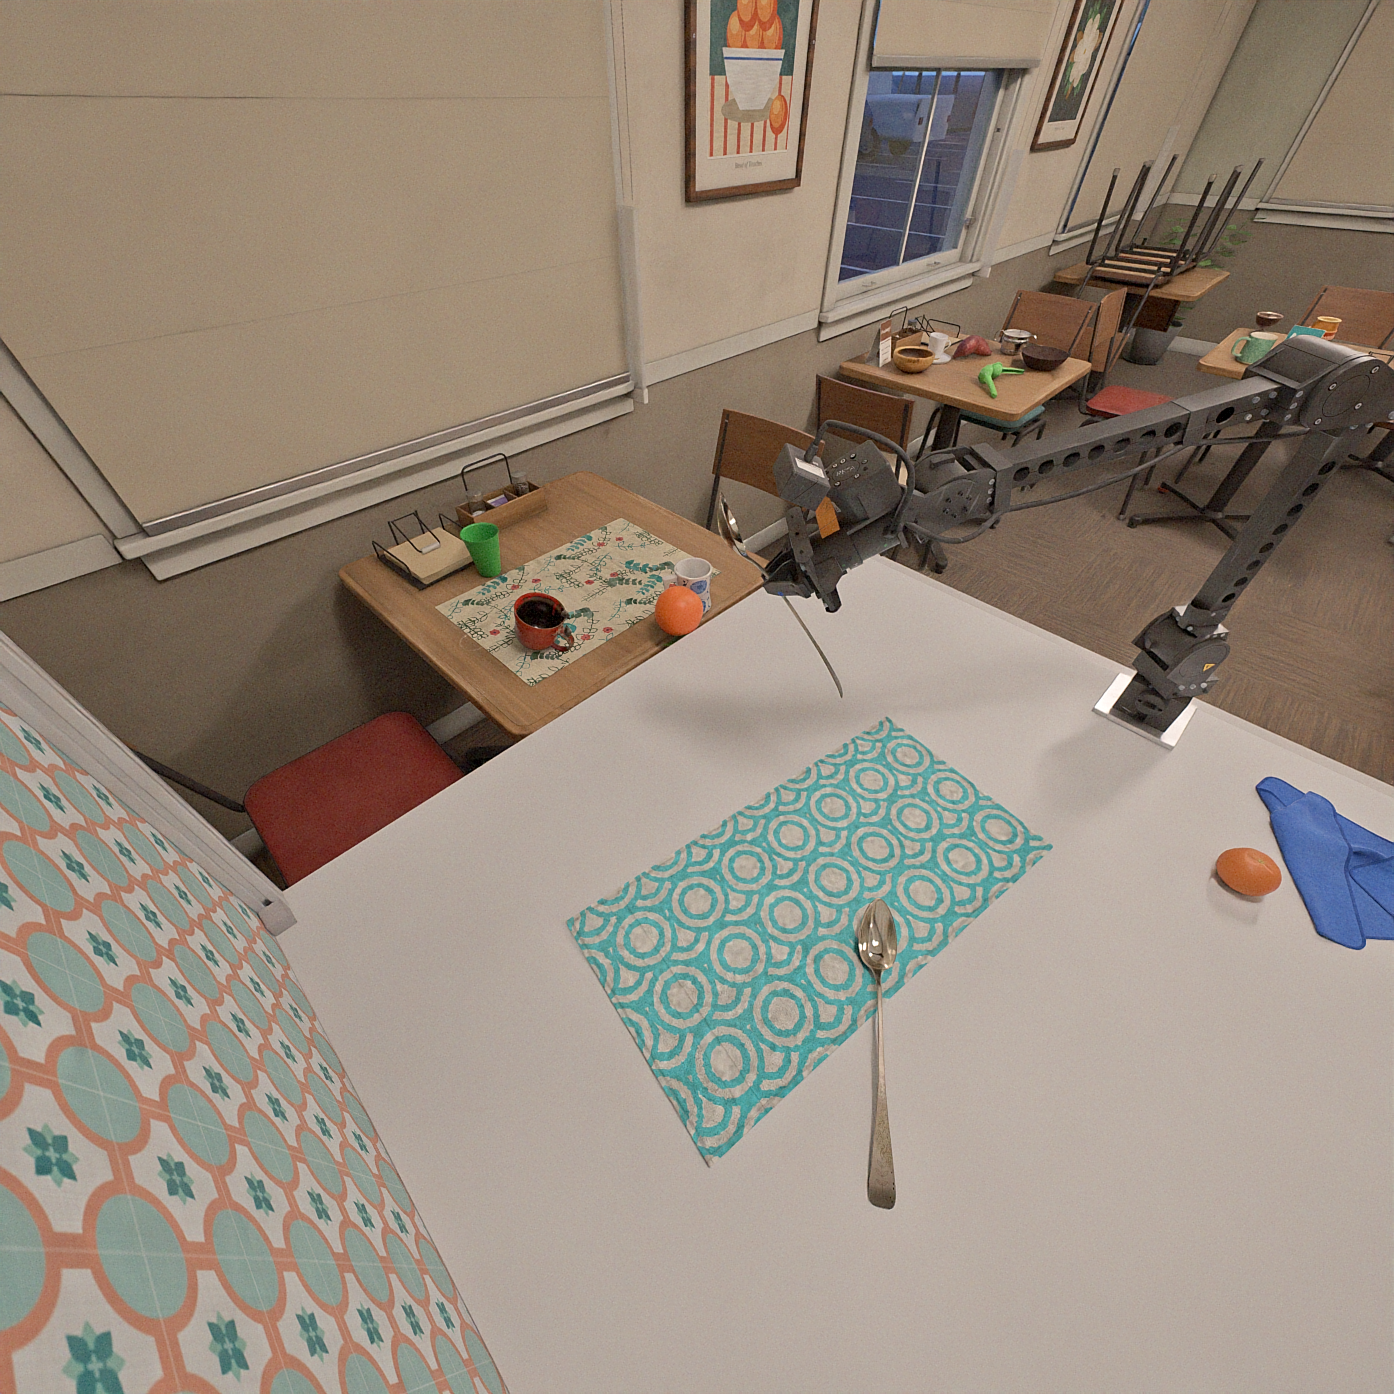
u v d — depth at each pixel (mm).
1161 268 3309
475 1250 568
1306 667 2321
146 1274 247
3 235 882
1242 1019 713
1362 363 602
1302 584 2701
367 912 792
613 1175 606
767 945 762
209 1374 244
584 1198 593
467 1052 680
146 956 423
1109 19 2756
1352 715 2148
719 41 1513
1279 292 4459
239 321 1104
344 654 1612
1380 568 2792
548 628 1147
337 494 1389
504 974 739
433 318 1330
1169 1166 617
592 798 919
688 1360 521
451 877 827
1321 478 730
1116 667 1141
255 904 756
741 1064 670
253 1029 510
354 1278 395
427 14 1085
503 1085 658
